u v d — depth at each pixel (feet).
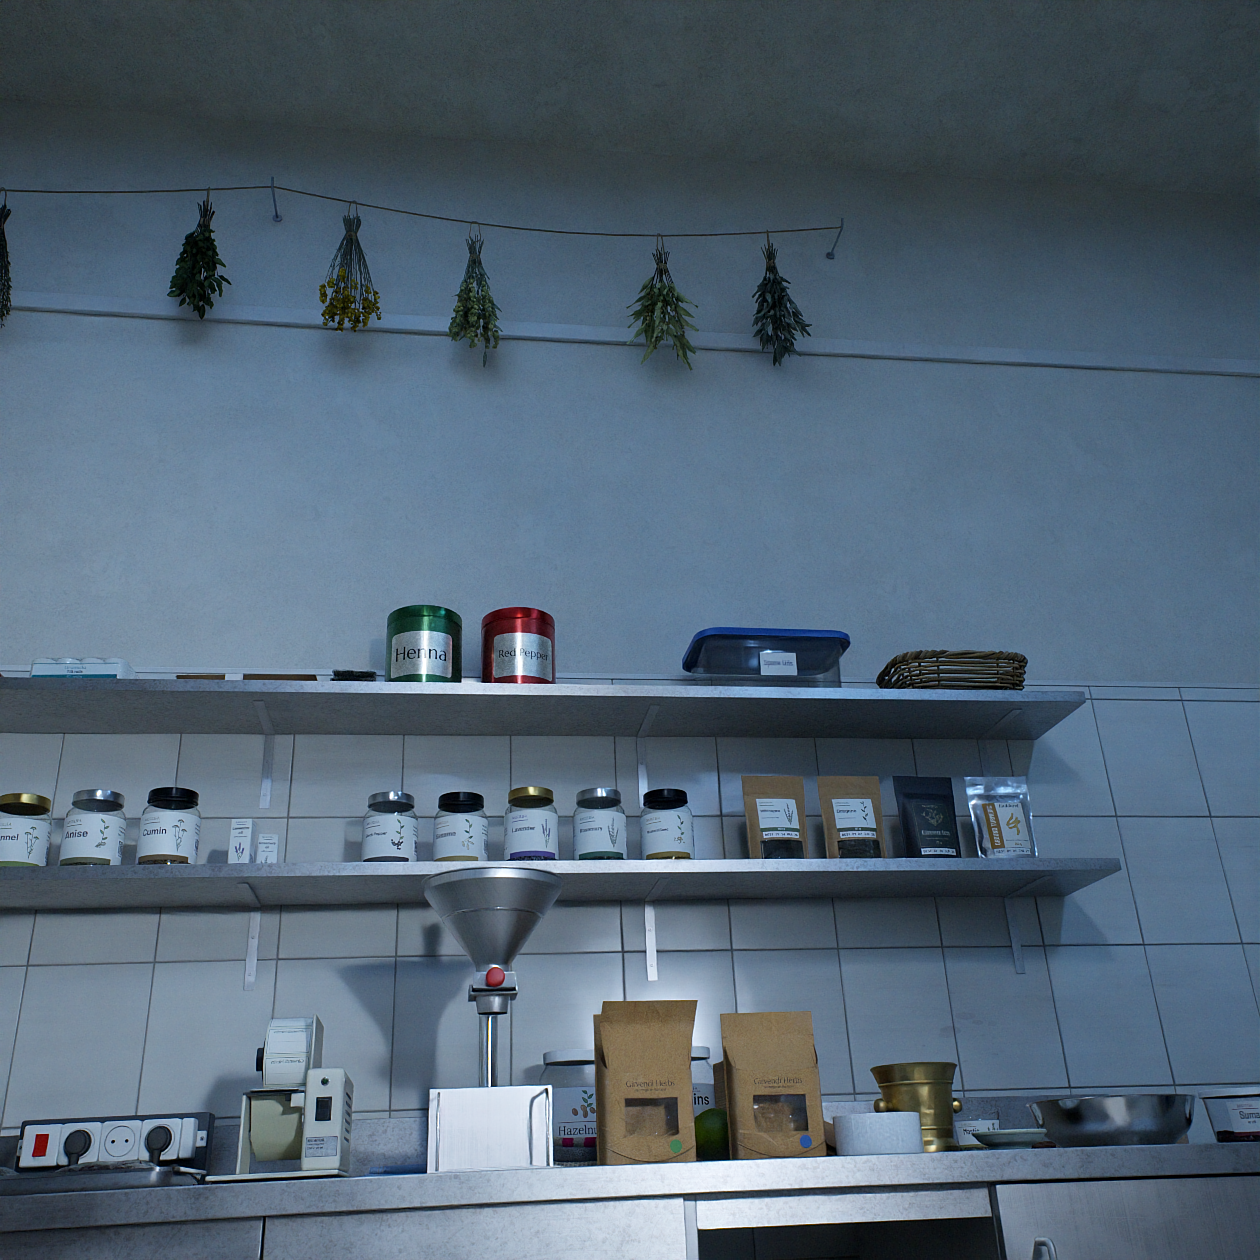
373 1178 4.878
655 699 7.465
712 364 9.392
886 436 9.344
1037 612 8.891
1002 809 7.721
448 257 9.454
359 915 7.359
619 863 6.970
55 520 8.120
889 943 7.741
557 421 8.985
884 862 7.193
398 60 9.261
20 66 9.201
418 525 8.478
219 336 8.875
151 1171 4.874
